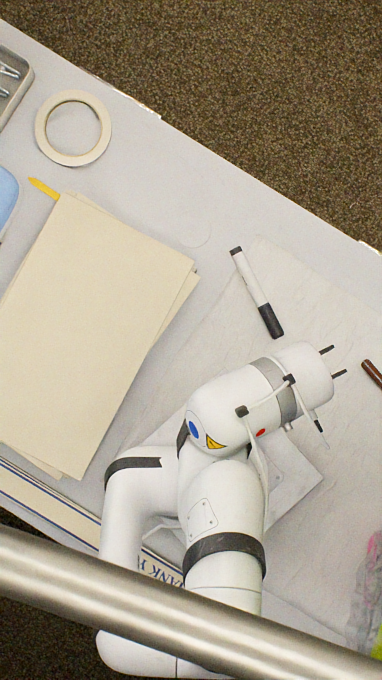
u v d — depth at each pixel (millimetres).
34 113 1905
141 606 558
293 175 2424
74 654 2389
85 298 1853
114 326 1851
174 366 1889
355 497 1881
